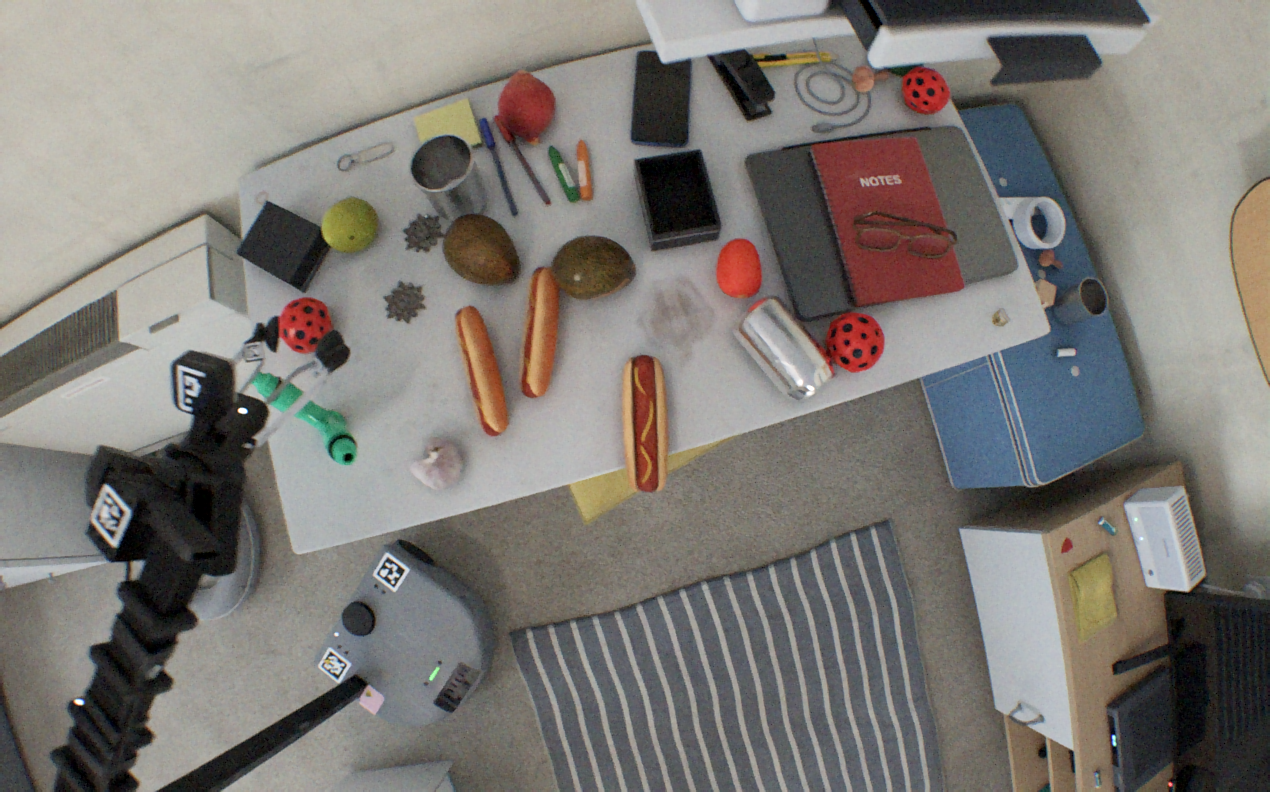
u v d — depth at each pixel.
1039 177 1.153
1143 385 1.133
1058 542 0.990
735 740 1.373
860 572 1.427
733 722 1.380
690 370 0.756
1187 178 0.846
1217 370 0.895
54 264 0.782
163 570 0.338
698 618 1.415
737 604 1.419
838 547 1.434
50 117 0.515
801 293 0.749
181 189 0.786
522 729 1.386
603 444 0.744
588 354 0.760
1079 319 1.048
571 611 1.429
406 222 0.787
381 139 0.806
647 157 0.750
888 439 1.480
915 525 1.449
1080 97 1.057
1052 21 0.336
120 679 0.317
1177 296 0.966
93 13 0.424
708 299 0.768
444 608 1.276
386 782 1.261
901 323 0.763
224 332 0.945
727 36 0.386
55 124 0.530
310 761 1.366
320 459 0.743
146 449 1.412
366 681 1.250
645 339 0.762
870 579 1.424
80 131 0.568
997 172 1.153
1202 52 0.688
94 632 1.405
